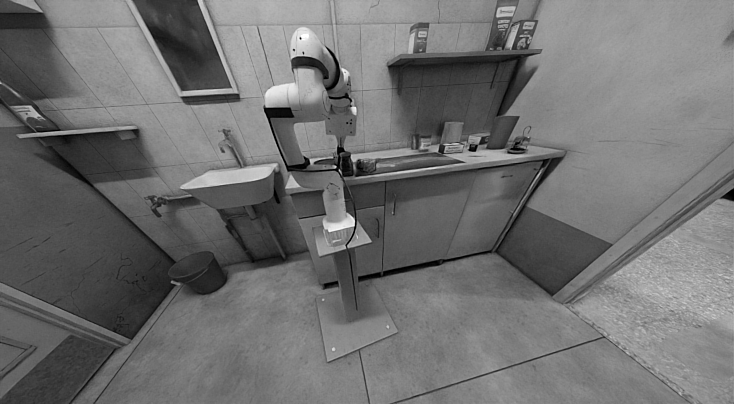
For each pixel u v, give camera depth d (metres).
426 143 1.112
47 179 0.901
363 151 1.270
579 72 0.890
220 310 1.256
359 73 1.004
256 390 0.877
